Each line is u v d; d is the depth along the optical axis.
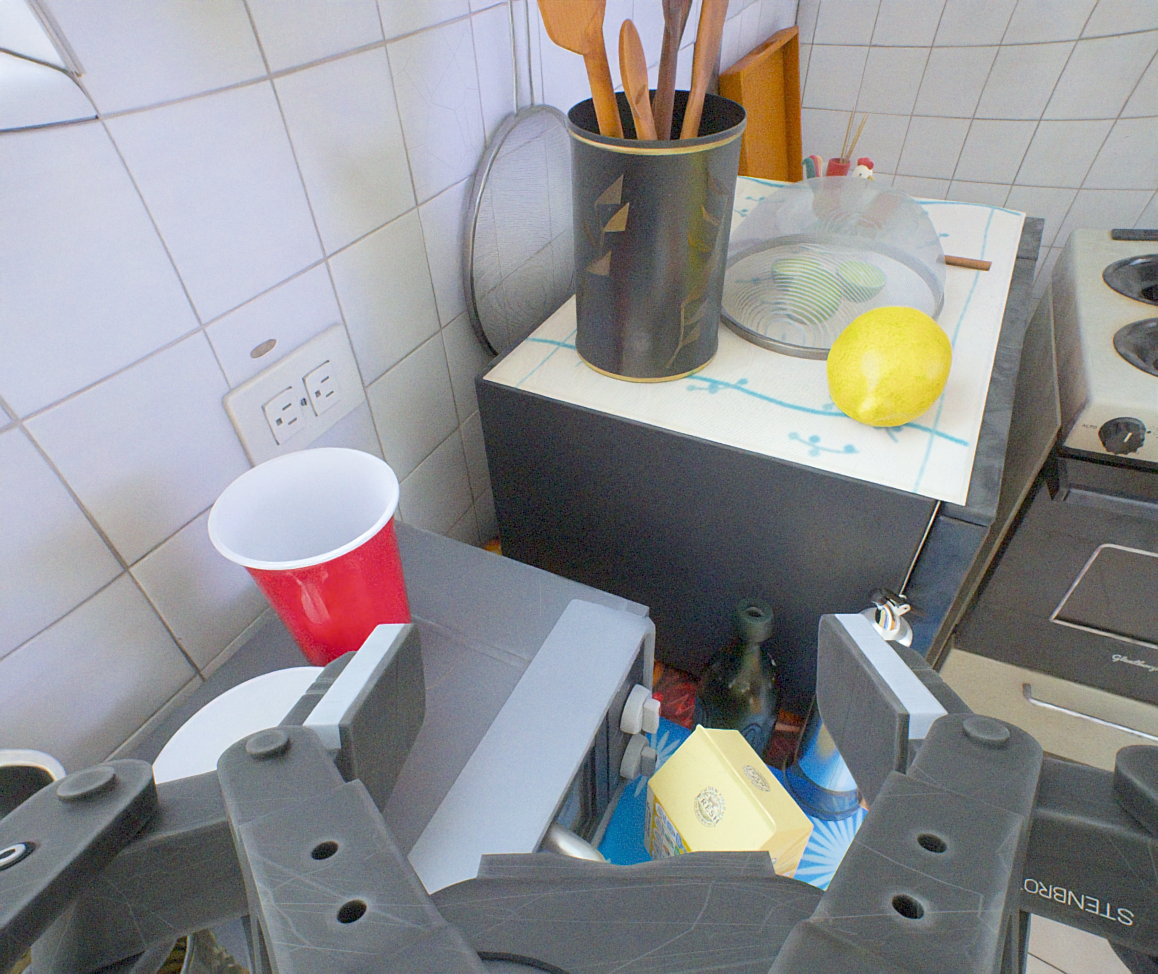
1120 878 0.087
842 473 0.462
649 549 0.592
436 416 0.697
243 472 0.505
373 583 0.397
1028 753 0.091
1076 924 0.091
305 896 0.066
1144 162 1.402
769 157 1.397
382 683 0.118
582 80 0.777
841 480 0.465
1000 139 1.455
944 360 0.458
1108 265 1.270
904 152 1.531
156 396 0.432
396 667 0.126
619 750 0.533
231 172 0.437
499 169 0.644
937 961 0.058
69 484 0.403
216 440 0.477
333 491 0.430
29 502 0.388
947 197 1.549
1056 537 1.165
